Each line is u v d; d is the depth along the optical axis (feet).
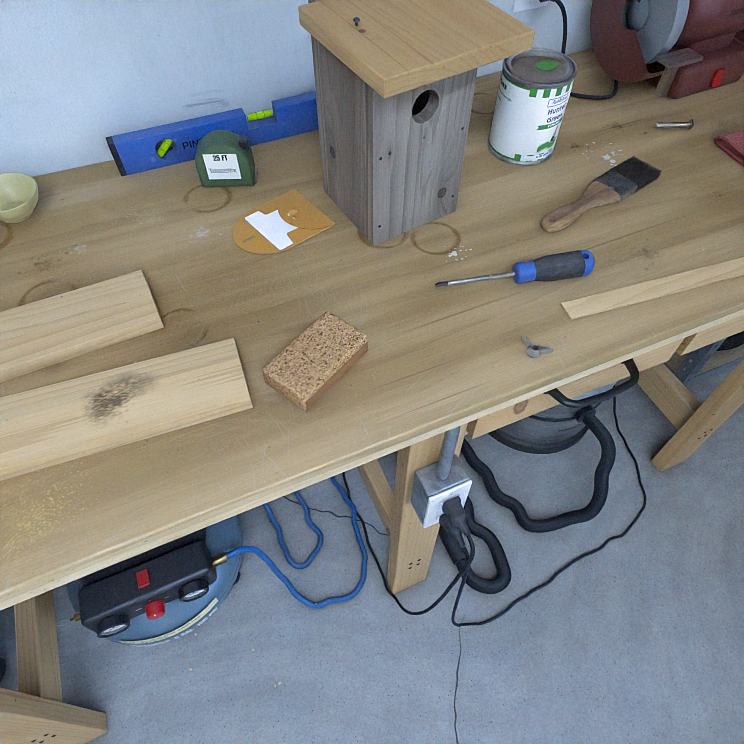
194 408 1.942
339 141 2.356
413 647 4.261
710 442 5.306
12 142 2.653
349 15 1.977
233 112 2.826
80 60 2.517
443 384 2.084
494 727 3.978
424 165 2.338
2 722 2.929
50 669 3.631
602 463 4.445
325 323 2.128
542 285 2.386
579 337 2.221
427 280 2.398
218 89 2.840
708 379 5.725
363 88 2.006
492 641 4.291
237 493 1.828
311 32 2.009
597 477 4.475
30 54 2.432
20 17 2.330
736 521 4.865
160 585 3.560
